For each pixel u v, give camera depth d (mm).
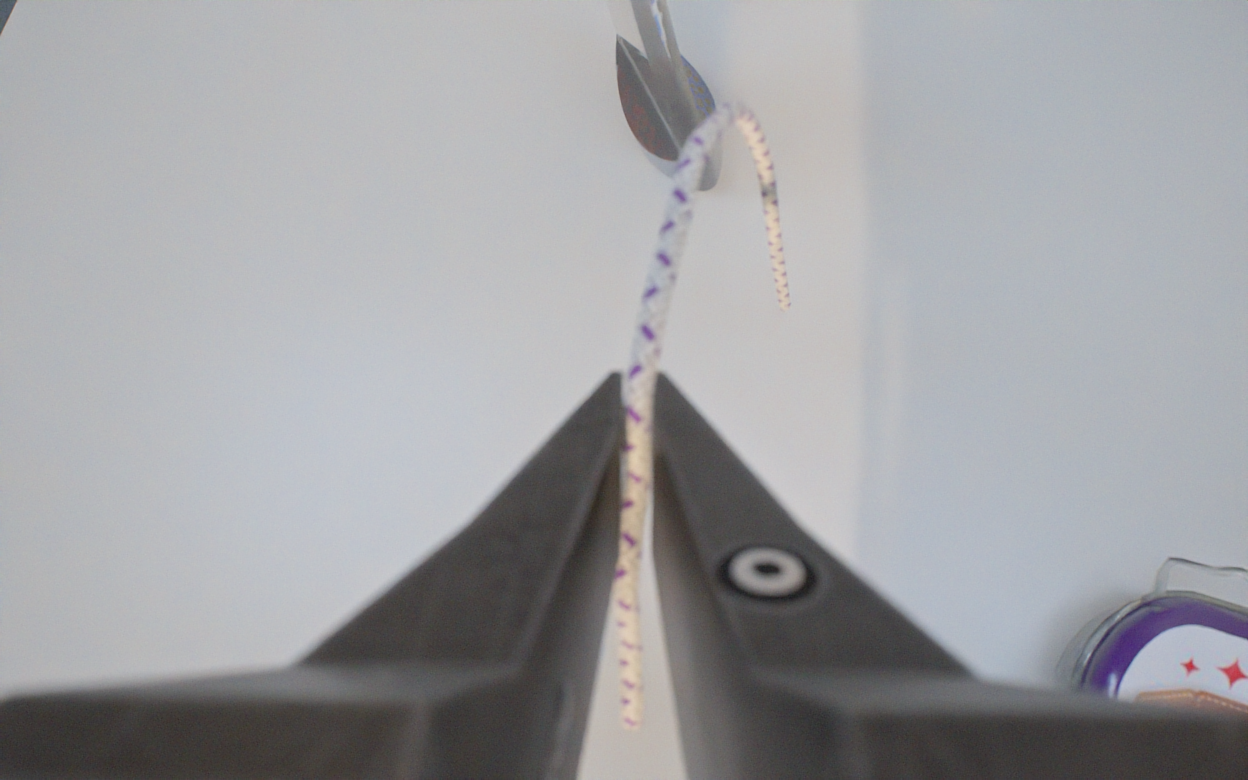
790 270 309
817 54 321
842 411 298
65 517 340
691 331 311
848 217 309
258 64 360
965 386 292
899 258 303
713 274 313
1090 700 57
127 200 360
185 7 371
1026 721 51
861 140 312
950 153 306
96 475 341
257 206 349
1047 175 299
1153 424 281
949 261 300
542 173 331
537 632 77
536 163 332
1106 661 235
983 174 303
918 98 312
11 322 359
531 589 82
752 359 306
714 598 83
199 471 334
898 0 319
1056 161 300
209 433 336
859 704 52
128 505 337
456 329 326
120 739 50
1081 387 286
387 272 335
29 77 379
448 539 89
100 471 341
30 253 363
